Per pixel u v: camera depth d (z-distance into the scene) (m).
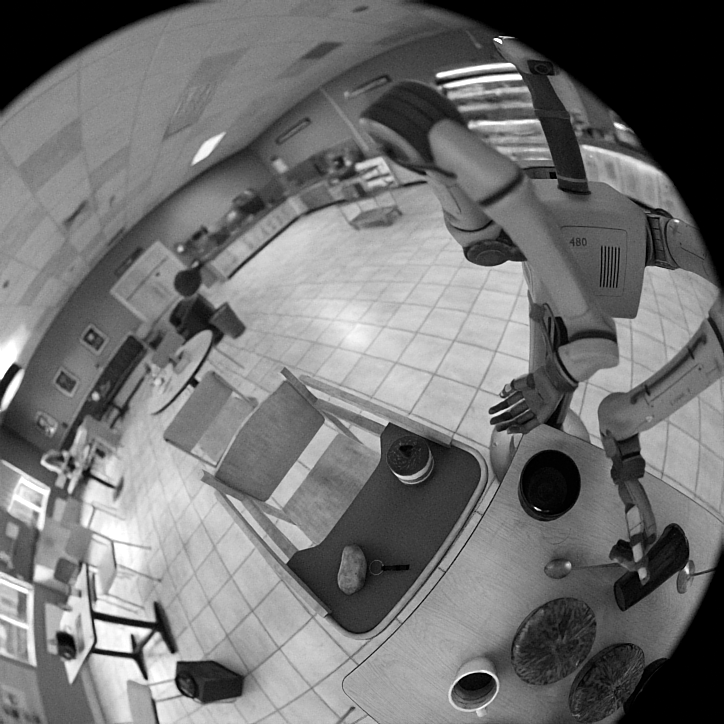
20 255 1.358
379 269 2.519
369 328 2.091
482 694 0.206
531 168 0.234
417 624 0.380
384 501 0.549
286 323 2.943
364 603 0.447
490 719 0.173
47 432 5.018
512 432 0.370
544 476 0.370
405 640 0.372
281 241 5.787
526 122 1.176
